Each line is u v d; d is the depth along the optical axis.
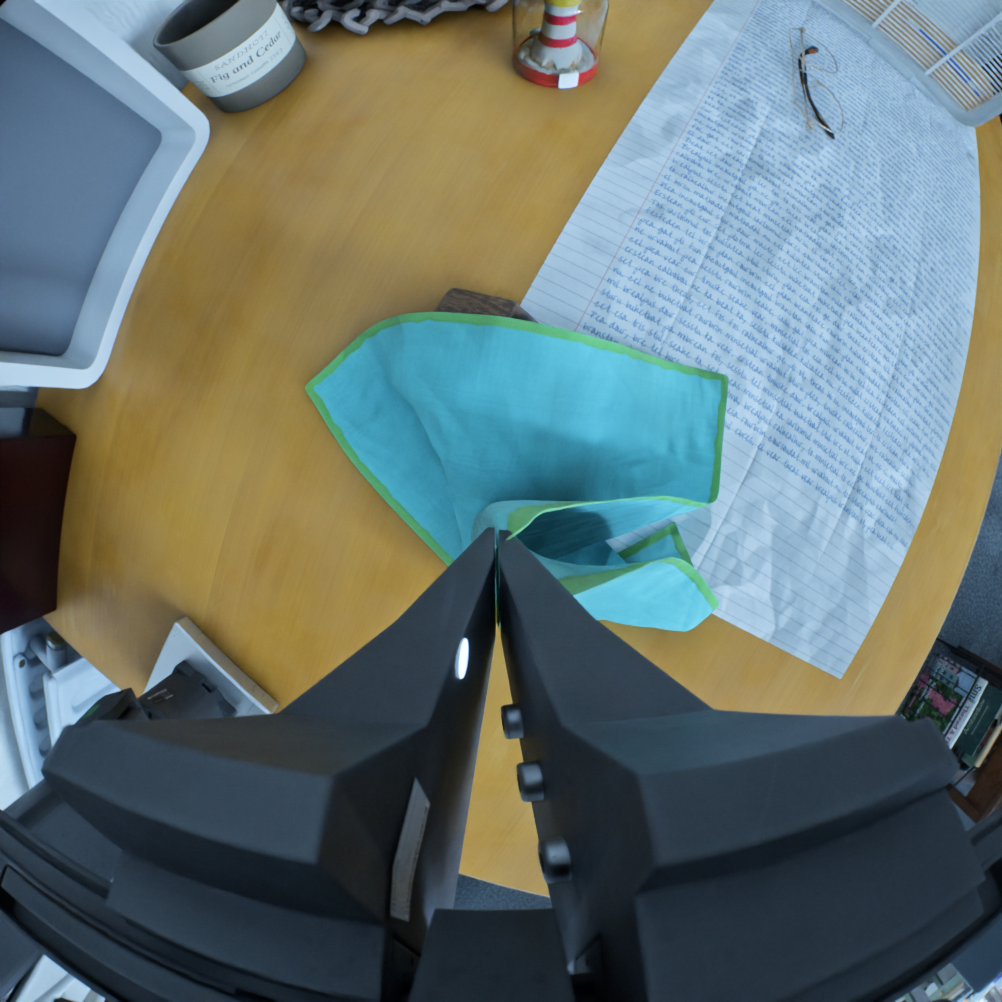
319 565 0.279
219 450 0.269
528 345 0.202
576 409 0.227
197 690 0.258
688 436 0.263
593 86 0.229
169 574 0.282
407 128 0.237
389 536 0.275
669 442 0.264
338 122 0.235
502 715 0.075
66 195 0.164
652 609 0.233
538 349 0.203
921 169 0.221
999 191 0.212
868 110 0.215
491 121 0.236
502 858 0.311
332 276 0.253
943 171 0.218
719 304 0.252
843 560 0.273
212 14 0.146
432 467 0.268
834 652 0.283
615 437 0.253
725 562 0.274
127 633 0.291
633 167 0.239
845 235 0.240
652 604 0.231
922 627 0.280
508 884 0.317
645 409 0.256
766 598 0.277
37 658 0.309
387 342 0.238
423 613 0.066
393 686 0.051
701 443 0.263
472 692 0.070
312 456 0.269
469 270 0.252
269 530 0.276
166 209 0.239
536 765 0.060
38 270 0.177
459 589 0.073
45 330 0.211
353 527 0.275
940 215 0.228
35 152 0.113
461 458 0.216
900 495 0.266
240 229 0.247
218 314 0.256
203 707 0.252
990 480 0.261
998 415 0.253
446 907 0.054
